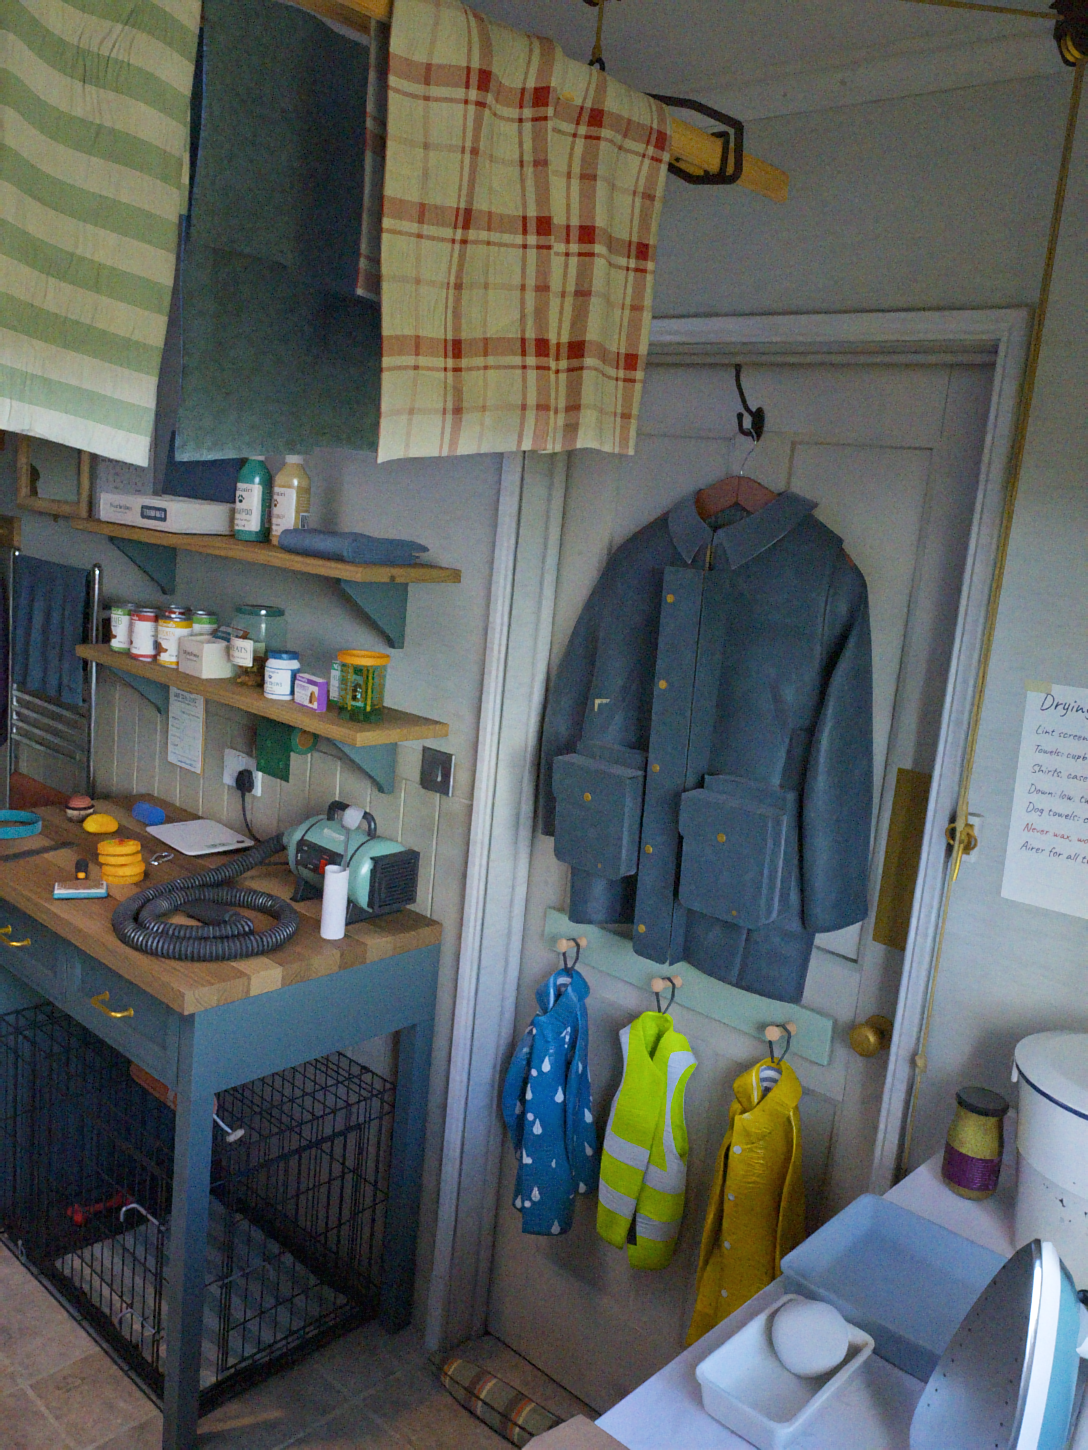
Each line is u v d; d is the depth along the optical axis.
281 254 1.189
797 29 1.623
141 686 2.972
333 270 1.263
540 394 1.132
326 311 1.332
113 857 2.442
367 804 2.548
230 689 2.496
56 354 0.949
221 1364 2.279
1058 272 1.543
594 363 1.185
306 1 1.055
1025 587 1.598
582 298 1.179
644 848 2.006
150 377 1.008
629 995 2.232
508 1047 2.437
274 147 1.181
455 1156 2.414
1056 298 1.547
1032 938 1.624
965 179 1.615
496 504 2.236
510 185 1.102
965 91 1.607
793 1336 1.179
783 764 1.873
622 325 1.248
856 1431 1.138
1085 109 1.508
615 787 1.986
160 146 0.965
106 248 0.952
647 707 2.090
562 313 1.185
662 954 2.004
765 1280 1.956
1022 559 1.598
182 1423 2.150
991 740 1.643
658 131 1.221
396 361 1.032
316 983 2.189
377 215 1.037
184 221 1.183
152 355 1.004
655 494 2.131
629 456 2.164
